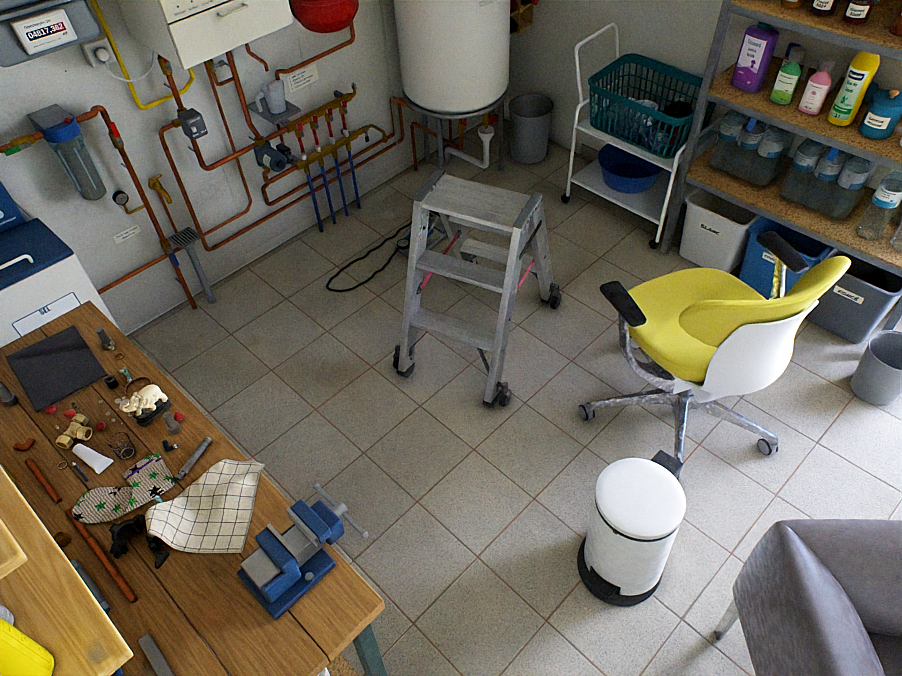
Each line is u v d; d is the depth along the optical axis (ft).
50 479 5.725
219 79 9.626
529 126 12.543
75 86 8.405
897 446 8.953
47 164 8.618
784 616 5.672
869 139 8.439
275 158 9.959
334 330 10.566
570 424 9.304
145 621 4.952
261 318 10.782
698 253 11.043
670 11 10.501
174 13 7.604
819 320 10.205
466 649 7.505
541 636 7.565
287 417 9.544
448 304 10.841
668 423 9.269
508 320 8.851
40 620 3.541
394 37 11.442
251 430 9.429
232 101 9.926
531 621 7.668
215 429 5.975
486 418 9.411
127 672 4.746
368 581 8.017
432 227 11.483
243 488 5.567
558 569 8.030
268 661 4.741
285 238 11.914
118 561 5.245
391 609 7.804
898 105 8.122
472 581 7.972
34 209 8.777
